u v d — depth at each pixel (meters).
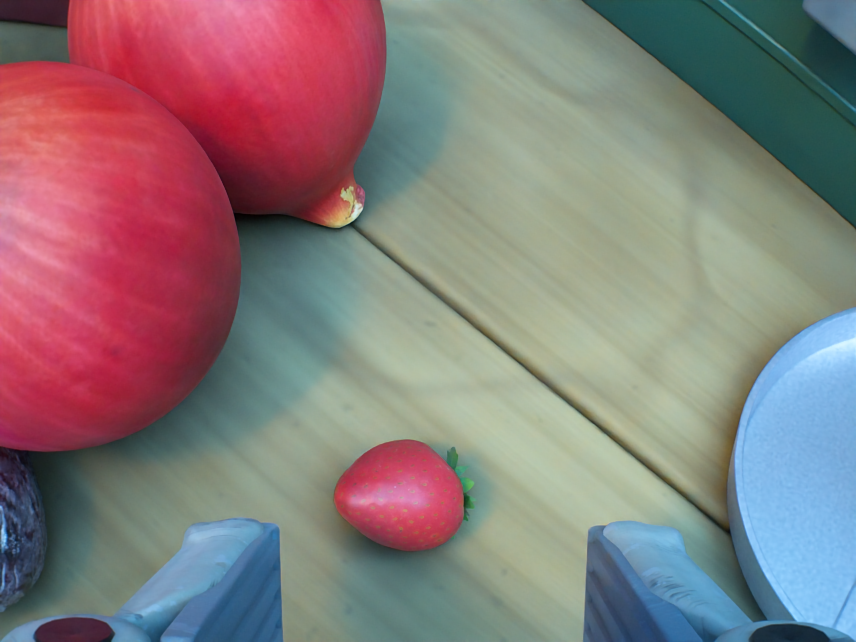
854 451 0.220
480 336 0.226
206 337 0.158
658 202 0.261
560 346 0.229
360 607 0.186
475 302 0.230
